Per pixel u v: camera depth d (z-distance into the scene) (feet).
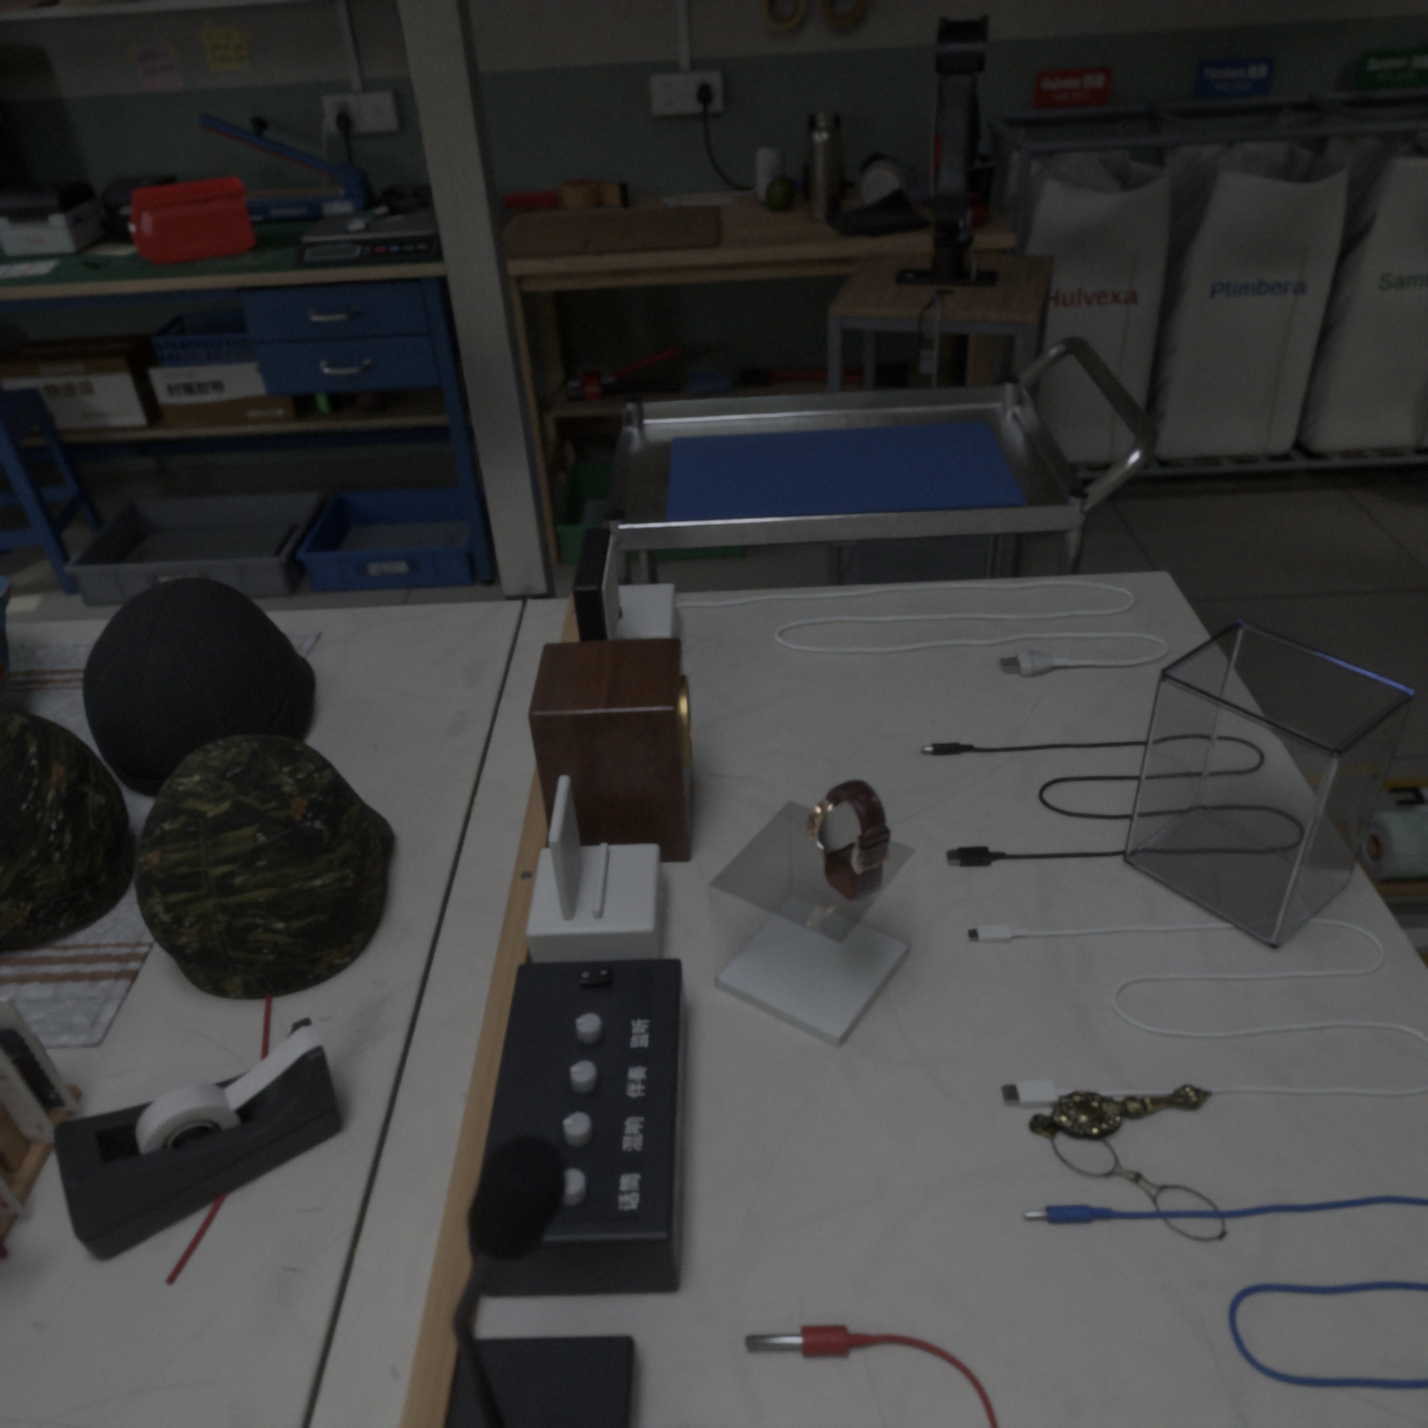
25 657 4.087
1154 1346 2.008
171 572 9.493
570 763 2.878
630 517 4.466
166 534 10.488
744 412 5.211
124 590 9.591
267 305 8.296
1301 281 8.978
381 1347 2.079
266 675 3.383
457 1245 2.123
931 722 3.511
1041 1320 2.054
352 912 2.752
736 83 9.423
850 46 9.270
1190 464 9.725
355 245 8.183
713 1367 2.020
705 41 9.255
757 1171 2.322
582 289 10.357
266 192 9.299
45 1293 2.195
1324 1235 2.152
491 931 2.900
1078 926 2.808
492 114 9.561
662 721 2.804
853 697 3.640
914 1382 1.982
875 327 7.030
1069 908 2.858
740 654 3.877
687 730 2.948
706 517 4.411
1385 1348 1.985
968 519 4.177
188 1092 2.289
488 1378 1.781
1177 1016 2.575
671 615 3.791
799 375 10.155
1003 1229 2.195
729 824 3.181
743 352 10.671
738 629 4.008
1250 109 9.512
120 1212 2.195
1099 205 8.490
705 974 2.748
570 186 9.493
